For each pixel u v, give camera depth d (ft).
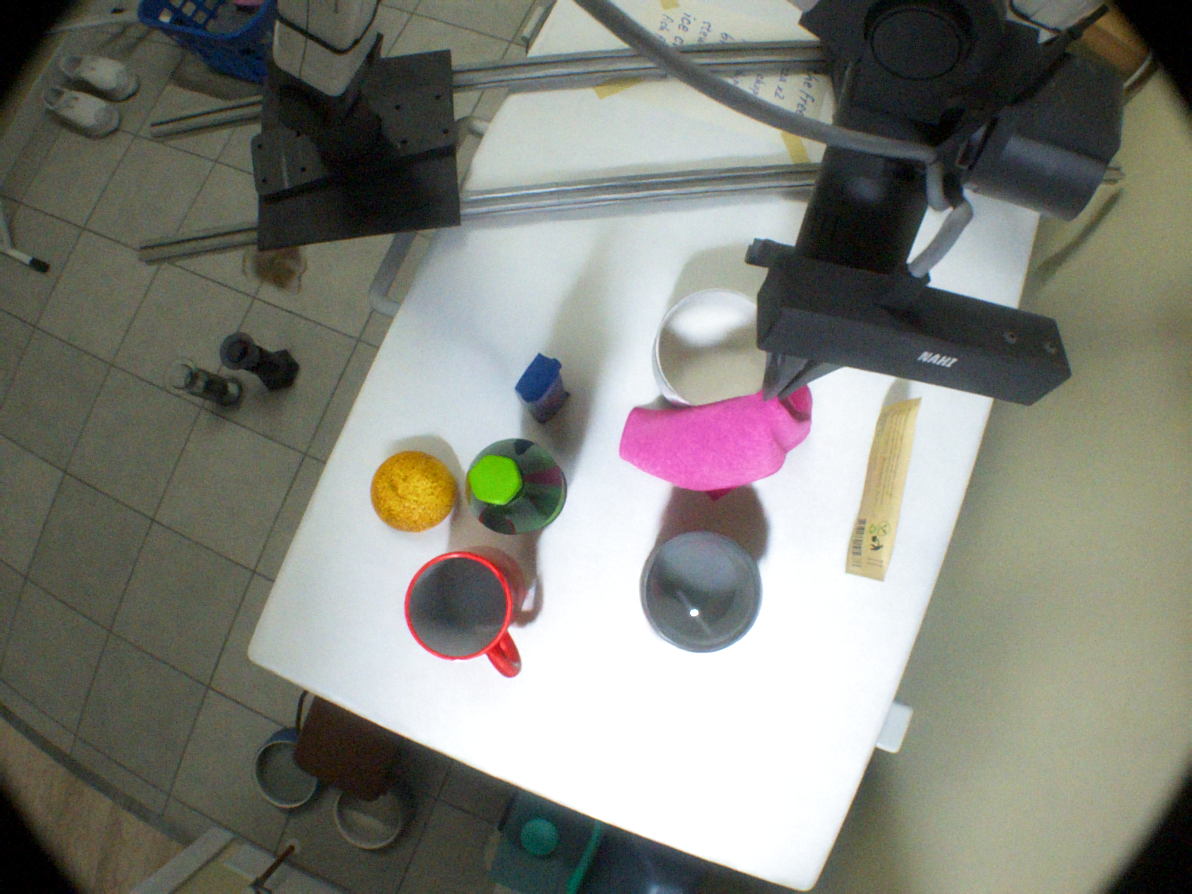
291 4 1.082
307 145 1.770
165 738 4.300
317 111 1.405
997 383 0.741
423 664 1.704
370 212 1.777
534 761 1.672
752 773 1.669
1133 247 1.780
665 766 1.671
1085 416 1.784
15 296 4.738
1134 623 1.315
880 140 0.678
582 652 1.710
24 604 4.412
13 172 4.898
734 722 1.687
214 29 4.723
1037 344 0.717
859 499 1.764
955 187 0.861
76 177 4.876
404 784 4.246
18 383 4.640
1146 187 1.774
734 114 1.913
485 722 1.685
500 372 1.807
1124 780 1.140
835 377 1.808
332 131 1.586
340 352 4.671
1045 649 1.585
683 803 1.658
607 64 1.862
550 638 1.714
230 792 4.257
